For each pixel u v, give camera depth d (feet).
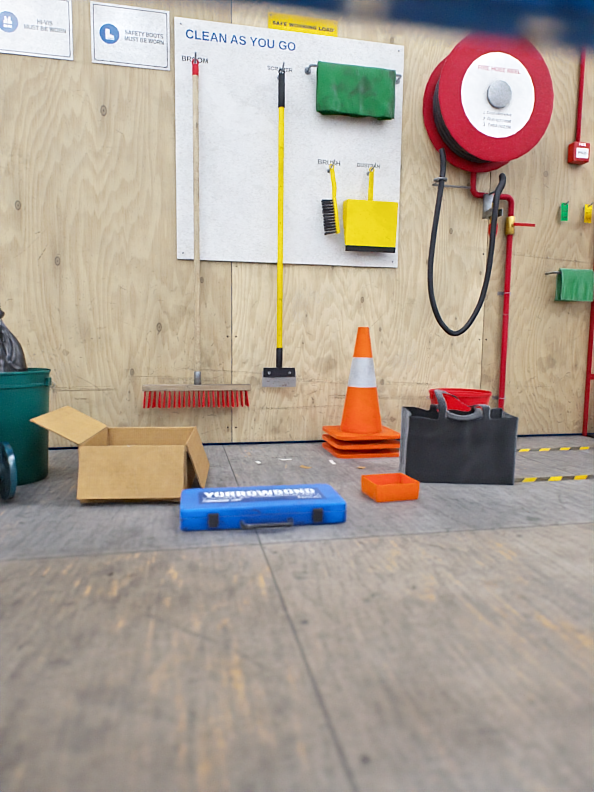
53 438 7.344
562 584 3.429
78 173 7.064
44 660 2.561
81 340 7.285
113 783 1.858
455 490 5.577
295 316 7.831
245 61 7.291
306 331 7.886
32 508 4.839
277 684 2.402
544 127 7.603
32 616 2.964
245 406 7.823
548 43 0.843
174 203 7.339
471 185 8.053
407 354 8.235
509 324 8.523
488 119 7.423
